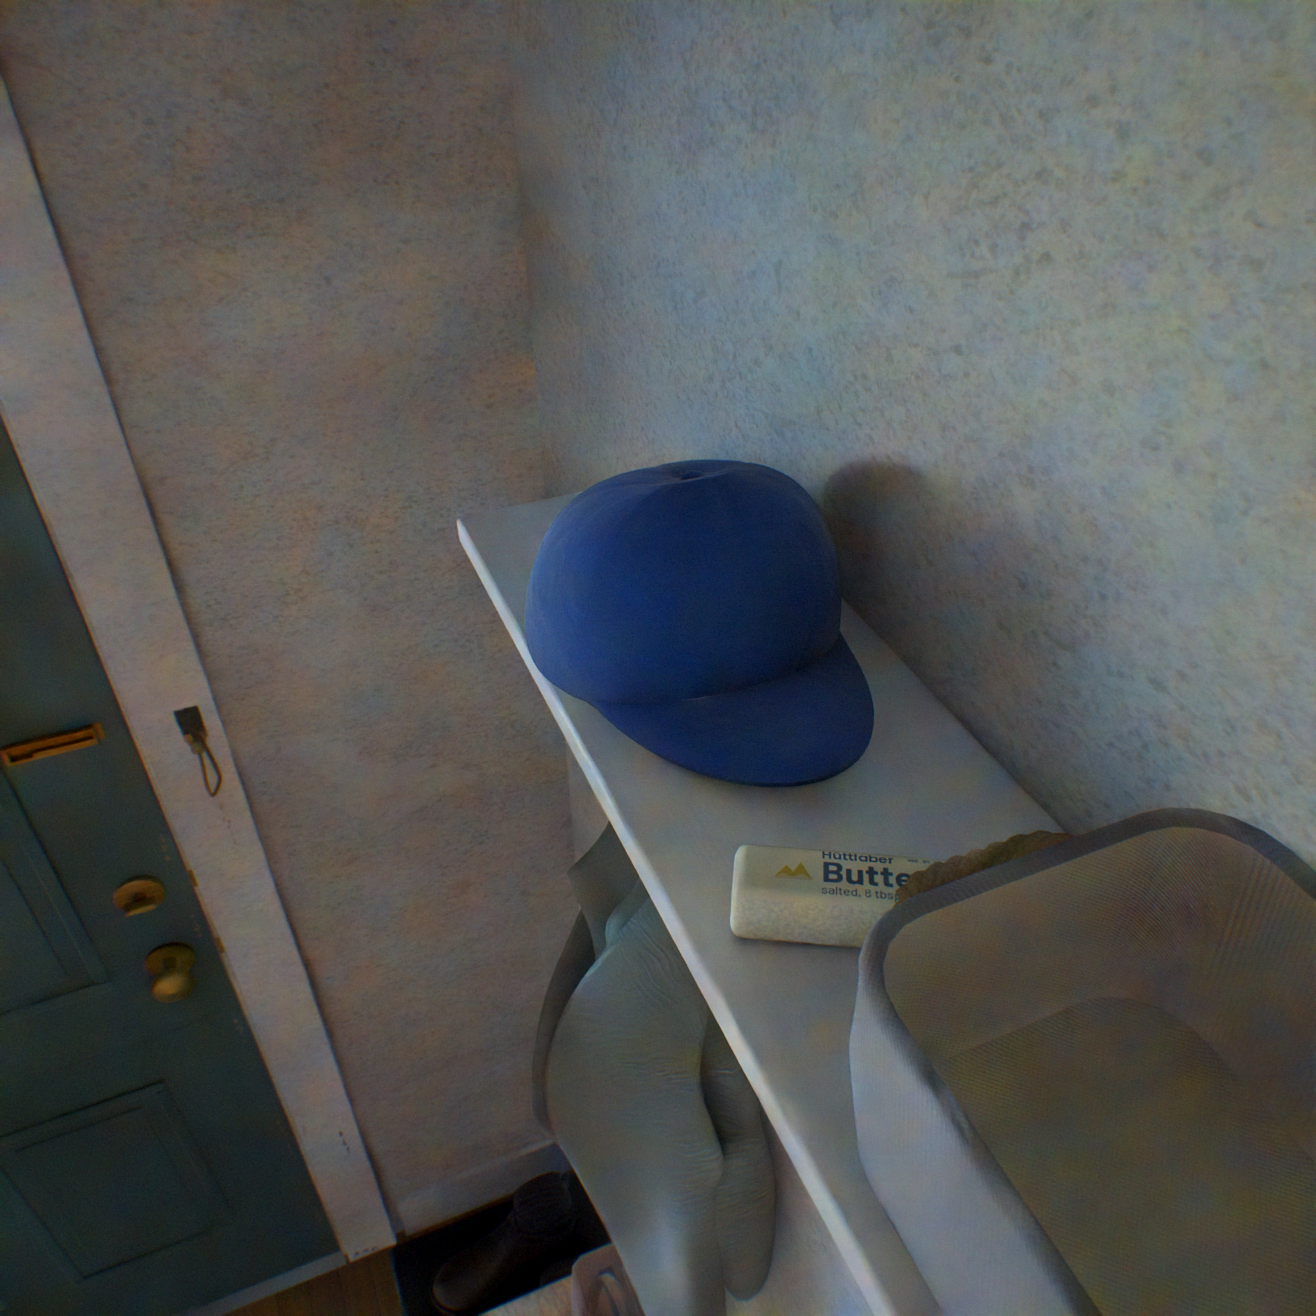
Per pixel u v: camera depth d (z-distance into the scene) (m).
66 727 1.288
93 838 1.391
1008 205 0.485
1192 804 0.474
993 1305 0.333
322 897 1.599
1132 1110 0.437
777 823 0.563
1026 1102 0.440
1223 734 0.448
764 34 0.632
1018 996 0.449
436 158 1.086
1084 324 0.461
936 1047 0.445
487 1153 2.168
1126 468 0.460
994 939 0.419
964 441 0.556
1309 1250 0.396
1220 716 0.447
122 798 1.374
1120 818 0.520
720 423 0.824
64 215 0.992
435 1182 2.155
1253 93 0.365
